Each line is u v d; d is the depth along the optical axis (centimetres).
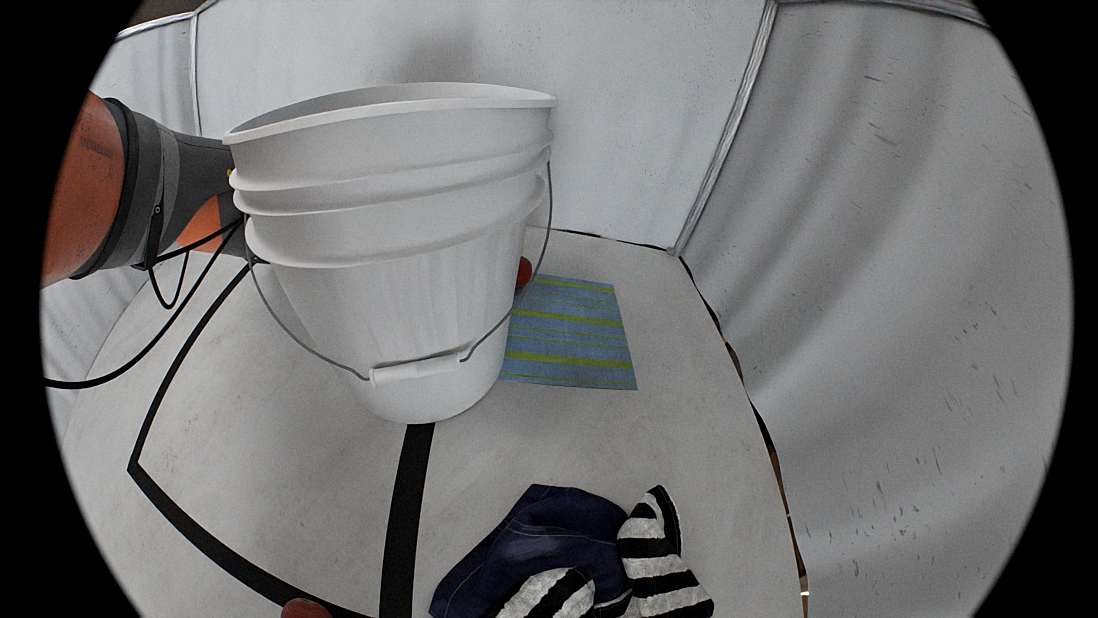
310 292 16.4
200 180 11.8
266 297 40.3
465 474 30.9
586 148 62.8
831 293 32.4
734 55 43.3
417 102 10.6
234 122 39.4
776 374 42.0
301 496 21.8
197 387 22.8
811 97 31.2
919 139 12.9
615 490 32.8
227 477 17.7
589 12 39.4
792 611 17.5
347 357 22.3
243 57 26.8
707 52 43.8
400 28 38.3
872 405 23.0
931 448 11.4
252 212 10.7
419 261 17.6
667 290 67.4
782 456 37.6
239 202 11.3
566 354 47.3
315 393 32.0
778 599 19.7
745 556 25.9
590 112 56.4
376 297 17.9
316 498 22.5
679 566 23.8
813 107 31.6
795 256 41.0
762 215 49.4
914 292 18.2
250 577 10.6
